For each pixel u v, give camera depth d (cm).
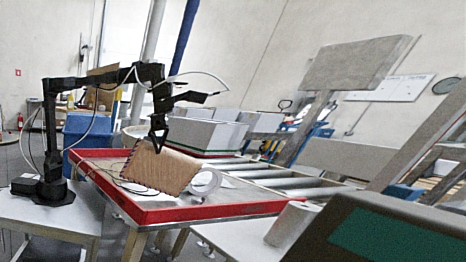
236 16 629.0
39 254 109.0
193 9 231.8
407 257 21.0
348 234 24.6
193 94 50.7
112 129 400.5
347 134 543.5
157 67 51.0
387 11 477.4
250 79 744.2
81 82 63.1
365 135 519.0
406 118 464.3
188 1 232.0
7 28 521.8
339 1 543.1
